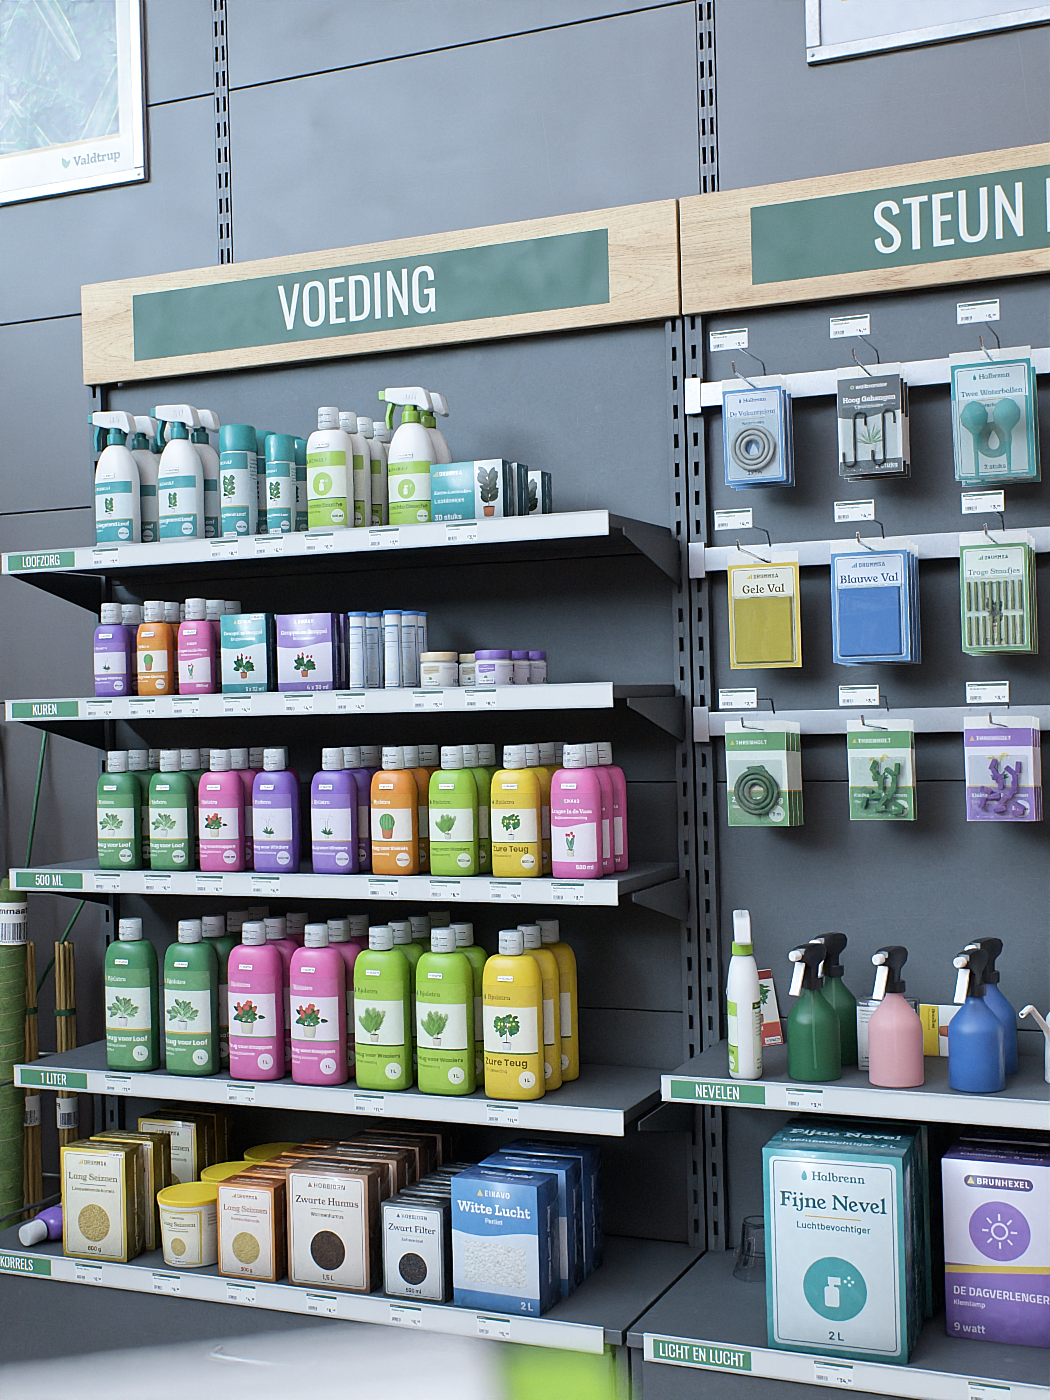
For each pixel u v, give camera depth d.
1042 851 2.759
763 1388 2.510
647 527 2.878
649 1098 2.821
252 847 3.075
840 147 2.942
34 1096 3.520
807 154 2.965
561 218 3.044
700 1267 2.876
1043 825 2.758
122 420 3.110
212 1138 3.218
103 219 3.556
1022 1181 2.500
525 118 3.174
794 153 2.974
